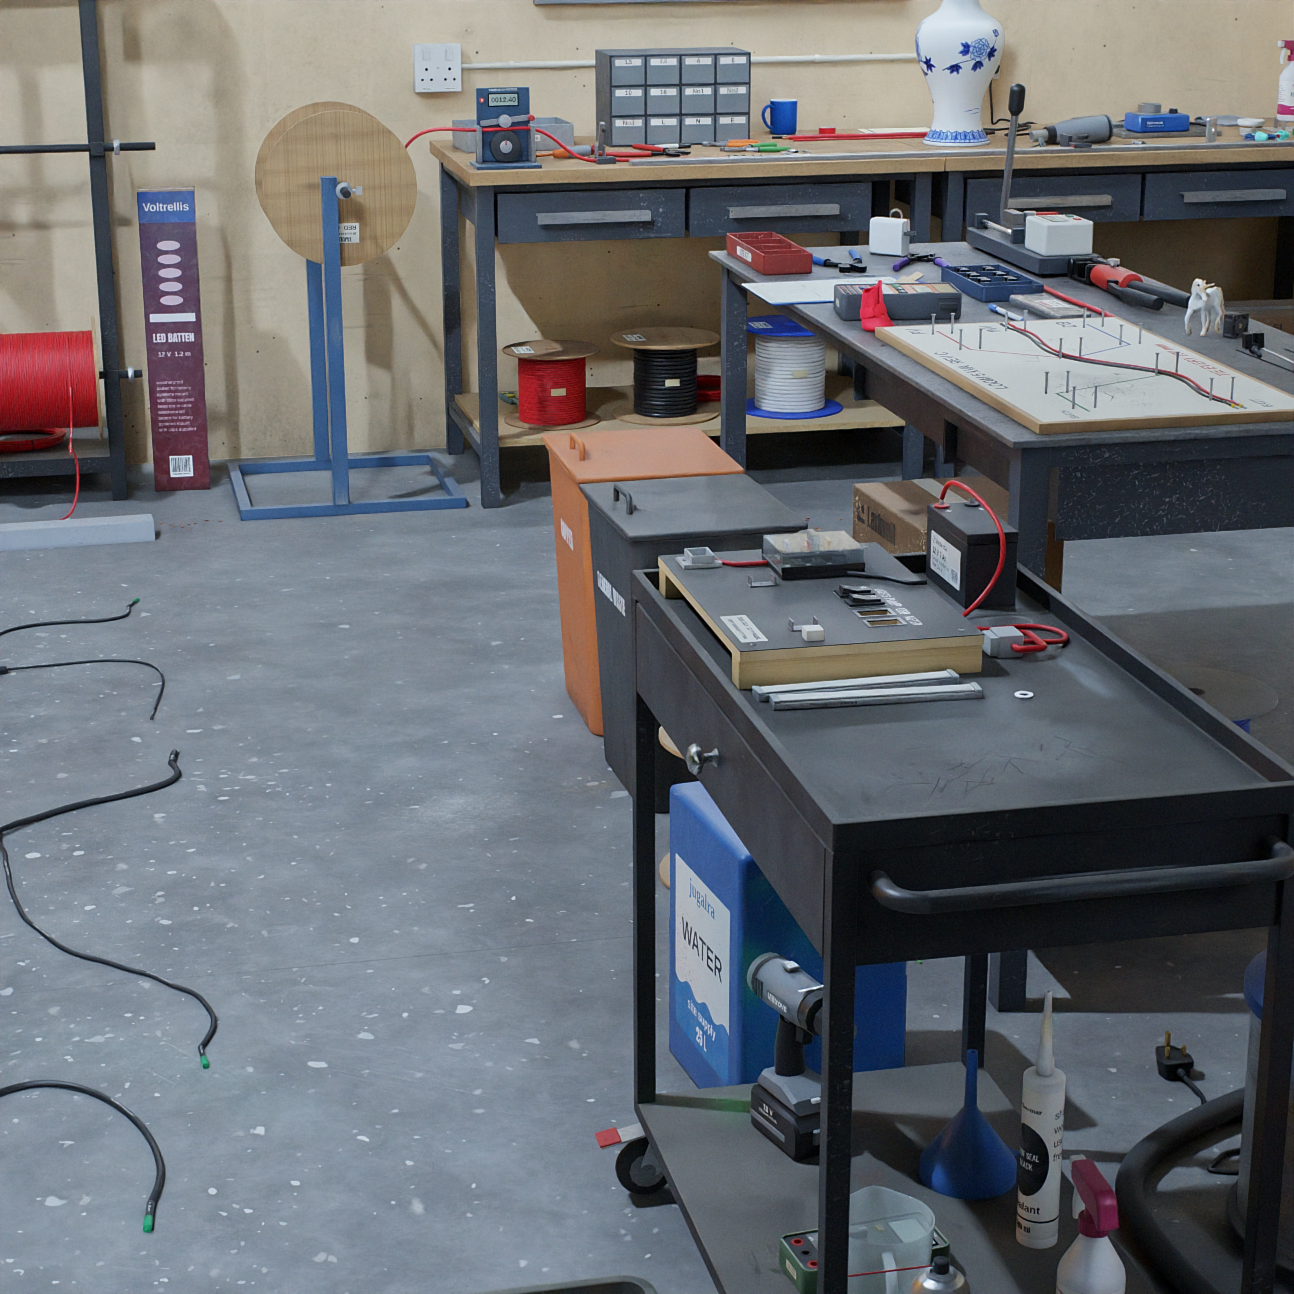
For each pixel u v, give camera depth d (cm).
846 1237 249.4
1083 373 400.2
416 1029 387.5
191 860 451.8
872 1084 342.4
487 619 590.7
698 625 303.6
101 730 517.8
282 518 678.7
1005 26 756.5
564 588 526.1
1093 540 655.5
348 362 743.6
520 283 747.7
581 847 457.1
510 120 663.5
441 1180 343.8
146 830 465.5
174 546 652.4
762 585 302.7
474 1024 389.0
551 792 483.5
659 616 303.6
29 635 579.8
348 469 731.5
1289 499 382.9
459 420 725.0
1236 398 382.1
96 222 674.7
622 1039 384.0
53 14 698.0
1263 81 778.9
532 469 730.9
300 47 714.6
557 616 592.8
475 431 706.5
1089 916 245.7
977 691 277.1
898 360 418.9
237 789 485.5
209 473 709.0
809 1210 311.0
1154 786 251.8
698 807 358.1
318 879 443.4
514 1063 376.6
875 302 441.7
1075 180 696.1
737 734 269.9
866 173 679.9
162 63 707.9
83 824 468.5
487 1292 211.8
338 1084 370.4
